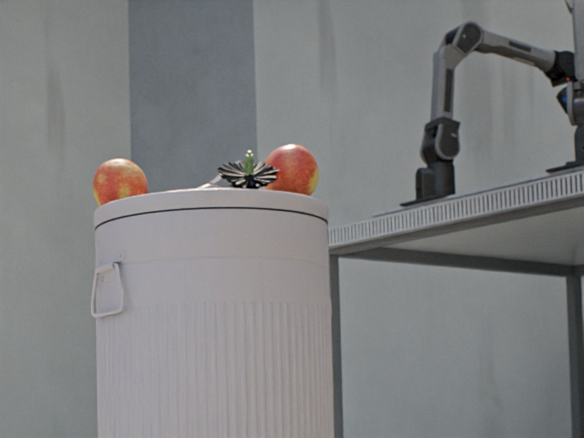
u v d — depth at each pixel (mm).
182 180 5972
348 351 5033
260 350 1693
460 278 4558
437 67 3157
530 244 3469
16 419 5945
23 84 6059
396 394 4813
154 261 1717
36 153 6073
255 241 1701
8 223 5980
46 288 6060
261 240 1703
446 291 4613
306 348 1731
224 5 5723
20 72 6055
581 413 3848
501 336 4400
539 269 3792
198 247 1696
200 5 5873
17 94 6040
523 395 4317
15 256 5988
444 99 3138
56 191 6116
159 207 1714
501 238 3367
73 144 6176
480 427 4472
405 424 4772
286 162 1801
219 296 1690
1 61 6008
